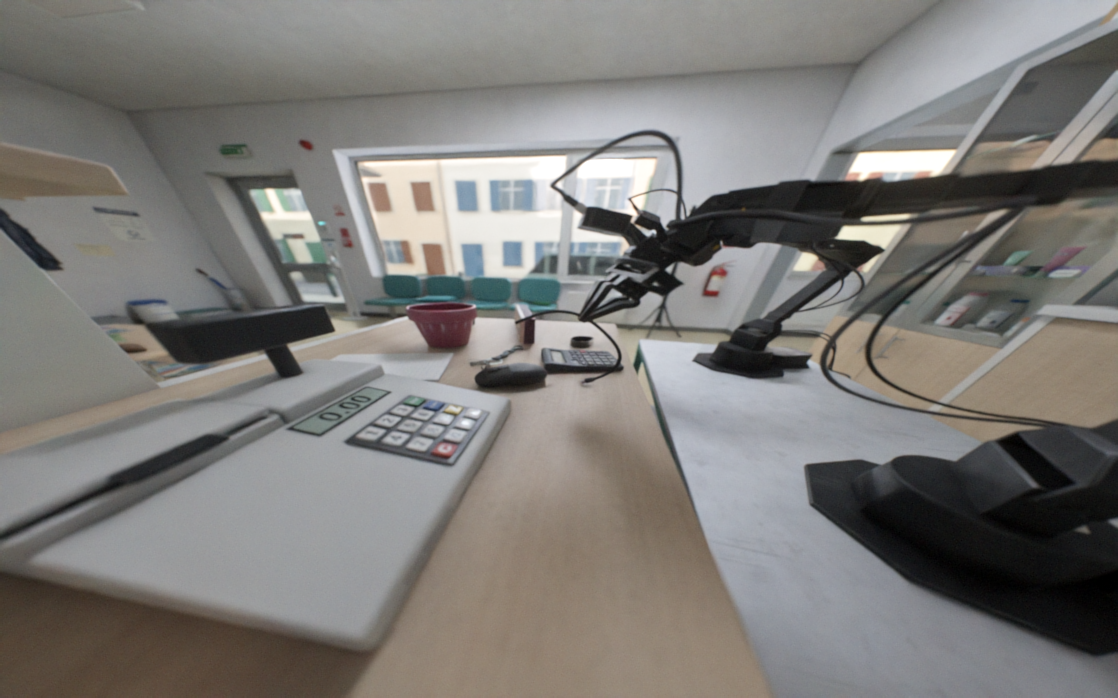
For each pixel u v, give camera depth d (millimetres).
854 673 181
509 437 297
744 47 1850
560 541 185
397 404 280
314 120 2629
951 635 201
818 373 718
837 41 1787
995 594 222
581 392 407
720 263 2839
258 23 1740
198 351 211
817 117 2148
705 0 1533
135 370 370
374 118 2553
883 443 428
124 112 2805
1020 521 221
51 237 2523
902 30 1688
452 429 254
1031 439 240
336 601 129
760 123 2212
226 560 136
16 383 292
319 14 1668
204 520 151
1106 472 189
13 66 2182
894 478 279
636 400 386
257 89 2411
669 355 843
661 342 991
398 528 166
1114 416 623
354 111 2545
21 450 166
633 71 2096
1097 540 212
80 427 299
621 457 269
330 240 3145
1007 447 255
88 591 152
